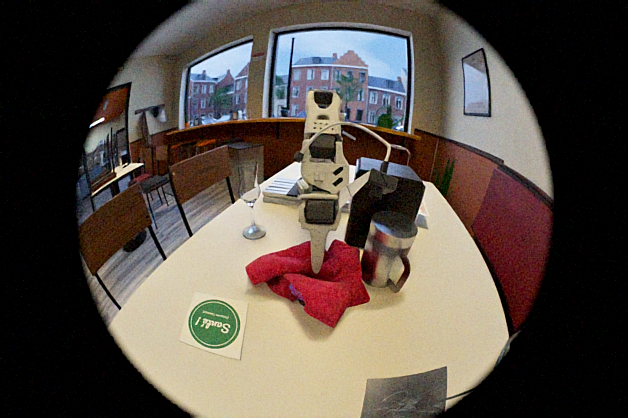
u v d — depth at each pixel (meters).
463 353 0.113
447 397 0.052
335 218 0.212
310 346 0.170
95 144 2.302
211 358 0.128
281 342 0.172
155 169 2.658
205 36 1.611
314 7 1.211
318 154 0.239
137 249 1.056
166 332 0.131
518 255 0.315
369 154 2.101
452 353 0.123
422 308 0.210
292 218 0.422
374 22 1.185
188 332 0.147
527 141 0.286
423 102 1.580
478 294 0.203
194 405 0.050
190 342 0.135
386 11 1.004
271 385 0.116
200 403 0.058
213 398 0.075
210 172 0.768
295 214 0.438
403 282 0.201
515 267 0.314
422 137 1.787
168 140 2.811
